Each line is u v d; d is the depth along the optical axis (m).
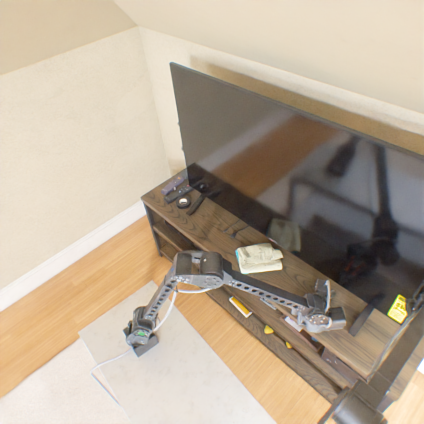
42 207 1.924
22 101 1.590
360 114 1.152
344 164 0.995
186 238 1.871
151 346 1.260
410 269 1.027
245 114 1.190
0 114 1.552
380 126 1.123
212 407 1.113
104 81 1.821
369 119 1.138
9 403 1.670
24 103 1.600
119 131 2.037
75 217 2.115
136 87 1.974
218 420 1.086
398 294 1.120
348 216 1.095
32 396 1.687
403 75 0.759
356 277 1.227
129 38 1.803
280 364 1.702
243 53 1.301
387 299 1.171
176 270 0.910
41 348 1.864
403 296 1.108
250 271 1.447
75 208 2.083
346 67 0.890
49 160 1.820
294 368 1.603
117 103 1.938
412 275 1.034
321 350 1.430
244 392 1.136
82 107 1.806
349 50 0.756
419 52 0.607
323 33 0.724
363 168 0.955
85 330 1.340
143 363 1.231
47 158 1.807
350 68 0.883
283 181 1.235
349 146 0.949
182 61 1.696
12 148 1.659
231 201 1.579
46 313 2.013
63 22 1.363
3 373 1.786
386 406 1.172
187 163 1.692
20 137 1.660
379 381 0.655
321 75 1.095
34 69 1.560
